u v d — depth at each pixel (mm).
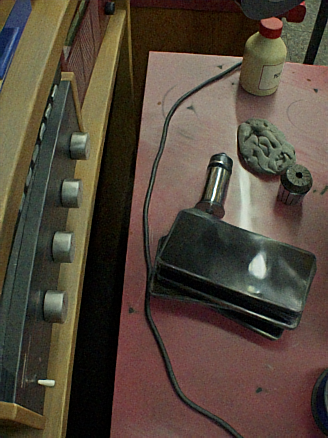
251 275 488
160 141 641
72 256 403
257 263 496
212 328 516
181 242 510
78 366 1265
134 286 539
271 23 595
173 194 600
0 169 235
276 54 619
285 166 607
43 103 277
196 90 685
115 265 1418
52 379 389
